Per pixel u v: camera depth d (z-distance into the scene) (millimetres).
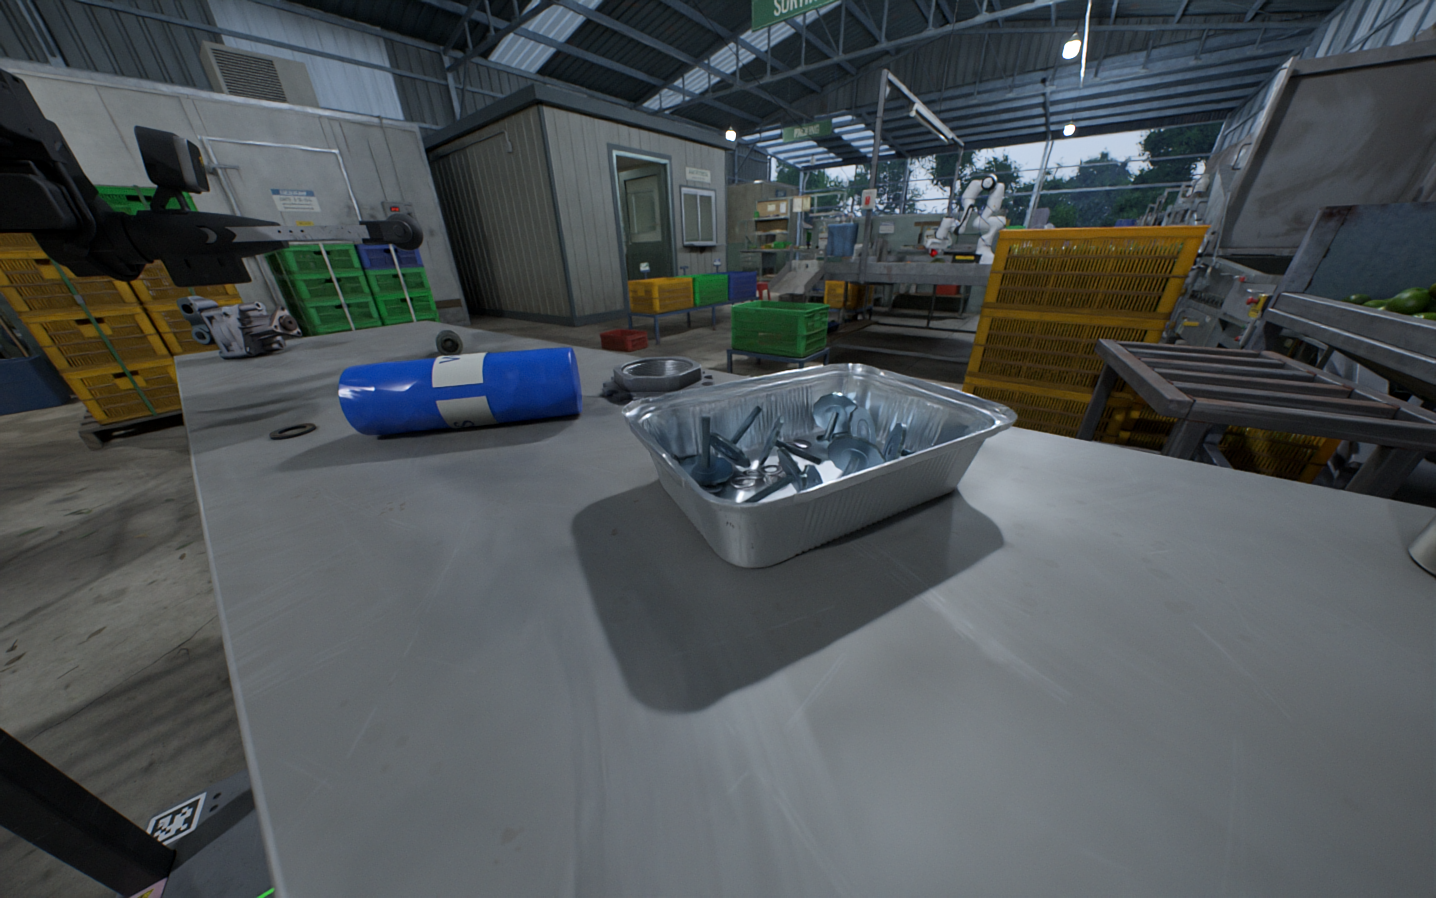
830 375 343
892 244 6152
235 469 318
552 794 120
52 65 4318
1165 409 822
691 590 192
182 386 557
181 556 1385
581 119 4845
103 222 359
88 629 1106
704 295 4693
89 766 793
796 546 205
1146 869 100
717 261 5356
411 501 269
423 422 353
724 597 188
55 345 2082
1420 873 97
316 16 5732
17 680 967
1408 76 2529
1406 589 177
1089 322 1543
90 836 465
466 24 6343
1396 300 913
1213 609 172
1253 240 3174
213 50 3962
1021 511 240
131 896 509
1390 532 212
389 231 466
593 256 5470
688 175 6369
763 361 3571
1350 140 2745
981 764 123
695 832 111
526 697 147
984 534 222
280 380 567
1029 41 8521
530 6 6550
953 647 160
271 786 122
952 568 200
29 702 916
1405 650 151
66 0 4326
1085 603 177
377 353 711
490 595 192
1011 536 220
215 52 3974
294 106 4176
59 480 1933
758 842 109
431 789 121
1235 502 242
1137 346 1264
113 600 1204
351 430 386
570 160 4881
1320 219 1205
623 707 143
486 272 6453
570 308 5438
